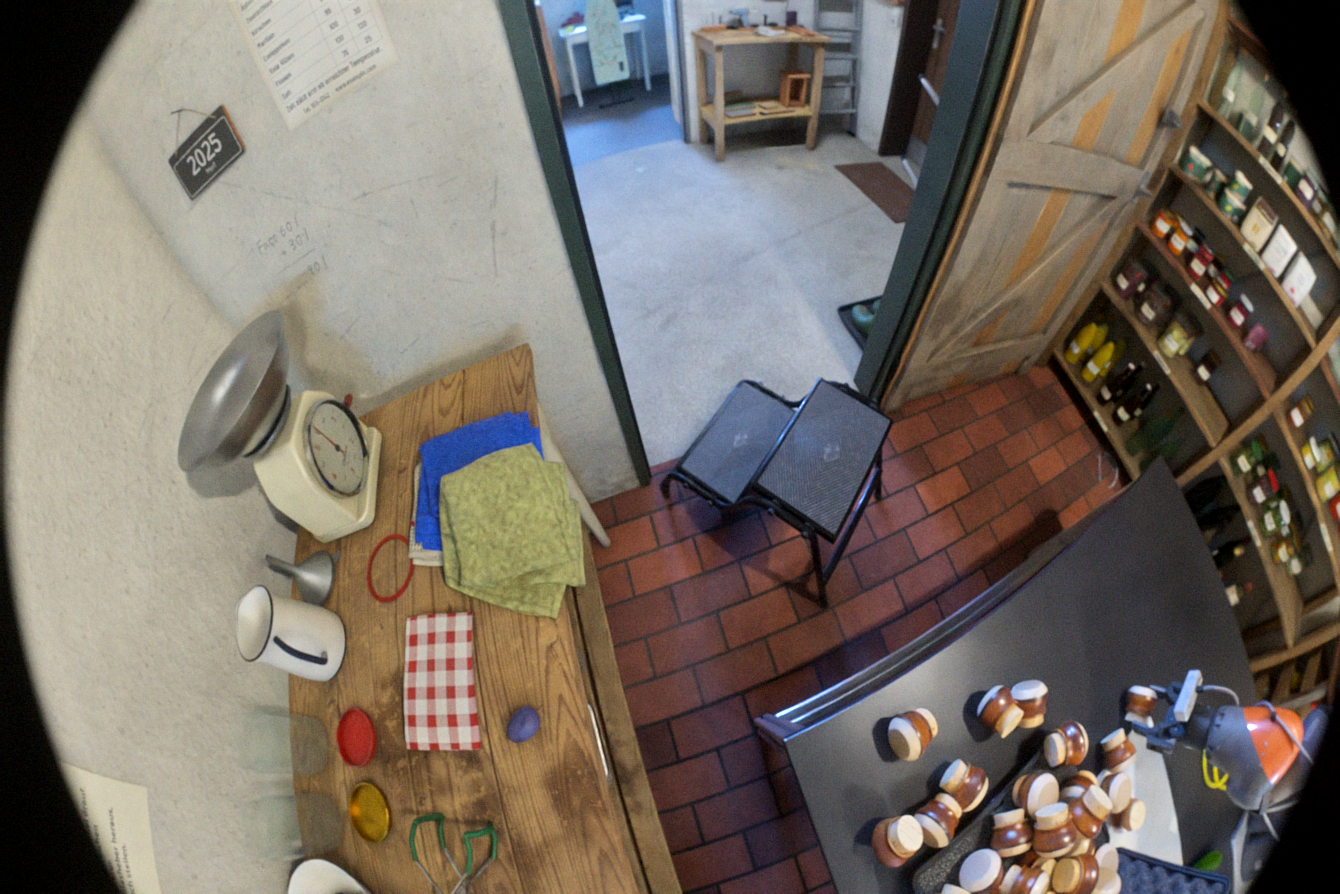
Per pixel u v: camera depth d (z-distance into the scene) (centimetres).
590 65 378.7
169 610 29.0
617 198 256.1
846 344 181.6
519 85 47.5
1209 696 39.9
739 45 236.0
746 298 199.0
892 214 231.6
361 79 36.2
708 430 143.7
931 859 41.4
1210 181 57.8
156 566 28.4
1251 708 19.9
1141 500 64.9
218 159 30.1
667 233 230.3
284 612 40.0
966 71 63.9
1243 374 72.7
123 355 25.0
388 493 62.6
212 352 45.3
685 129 284.8
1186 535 58.4
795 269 207.9
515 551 53.5
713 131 290.2
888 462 152.9
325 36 28.8
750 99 270.0
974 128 71.1
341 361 70.4
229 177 33.8
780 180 255.5
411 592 54.2
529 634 51.0
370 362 74.1
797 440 113.7
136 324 27.4
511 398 69.5
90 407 18.7
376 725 44.7
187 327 39.0
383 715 45.5
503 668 48.9
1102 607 56.6
